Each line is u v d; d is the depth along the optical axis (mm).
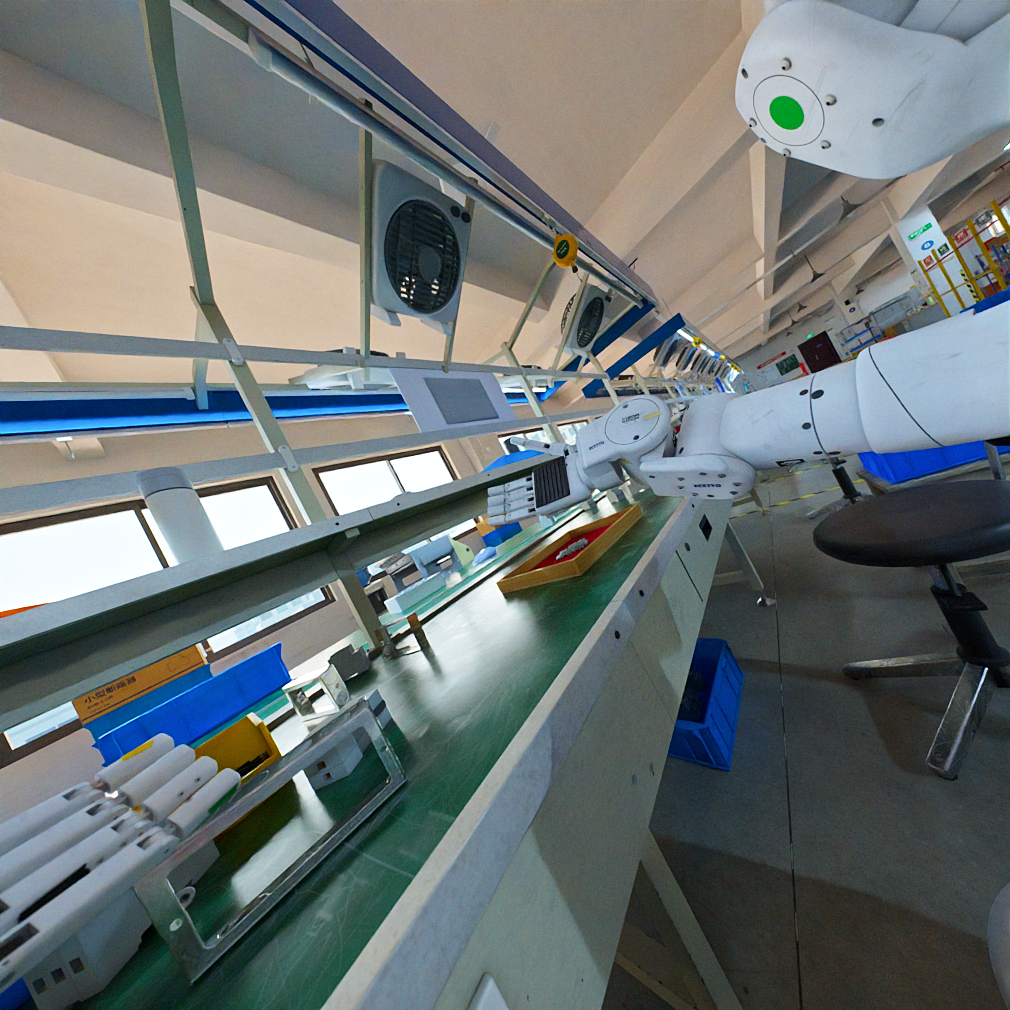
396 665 593
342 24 608
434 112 759
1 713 448
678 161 2914
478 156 856
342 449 912
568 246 1081
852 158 231
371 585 3362
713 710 883
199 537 565
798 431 253
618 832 265
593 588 457
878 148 215
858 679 883
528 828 216
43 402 1011
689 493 360
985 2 158
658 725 356
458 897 160
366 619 805
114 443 2871
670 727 370
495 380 1575
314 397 1621
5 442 934
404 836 197
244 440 3563
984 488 625
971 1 160
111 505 2774
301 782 334
